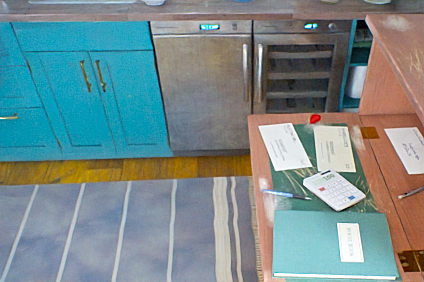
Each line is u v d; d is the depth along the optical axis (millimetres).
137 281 2000
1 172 2492
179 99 2262
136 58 2084
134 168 2541
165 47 2056
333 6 2016
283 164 1476
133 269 2045
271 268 1183
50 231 2191
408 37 1333
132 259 2084
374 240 1228
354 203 1350
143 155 2597
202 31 2017
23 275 2008
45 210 2288
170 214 2289
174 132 2408
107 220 2250
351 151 1532
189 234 2198
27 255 2086
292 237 1229
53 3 1968
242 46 2080
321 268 1158
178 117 2340
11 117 2218
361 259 1181
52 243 2140
